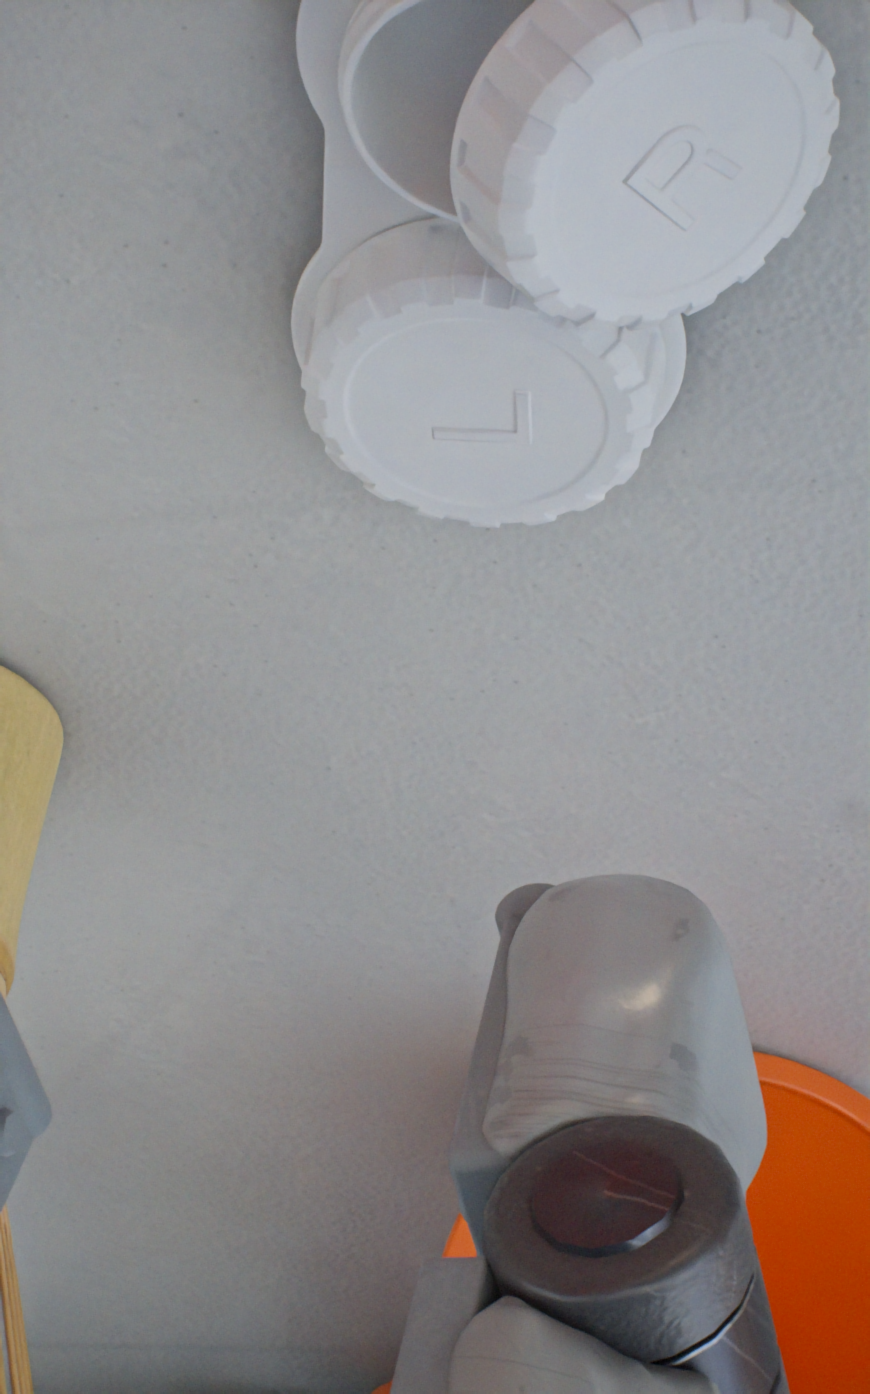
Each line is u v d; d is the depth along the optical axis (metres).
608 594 0.291
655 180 0.226
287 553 0.293
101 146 0.253
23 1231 0.416
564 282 0.228
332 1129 0.381
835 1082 0.355
